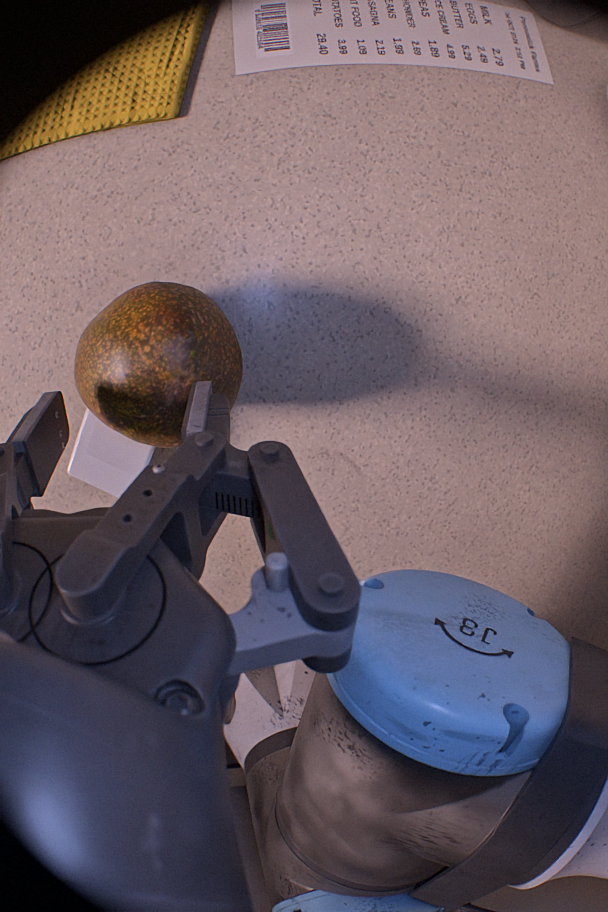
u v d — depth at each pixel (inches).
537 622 6.50
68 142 5.88
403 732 4.36
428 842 4.54
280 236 8.52
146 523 3.43
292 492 4.36
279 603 3.67
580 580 15.19
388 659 4.70
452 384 10.99
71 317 7.62
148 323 5.80
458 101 8.17
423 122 8.24
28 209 6.19
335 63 7.02
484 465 12.12
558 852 4.05
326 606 3.38
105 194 6.83
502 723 4.23
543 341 11.30
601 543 14.84
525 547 13.69
